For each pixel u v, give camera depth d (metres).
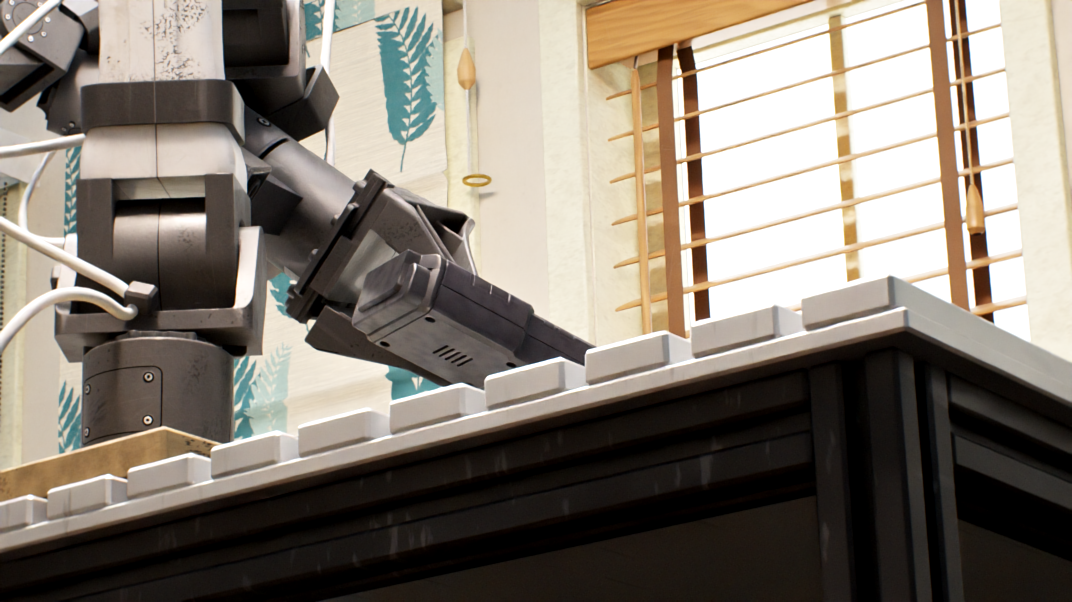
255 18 1.458
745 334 0.893
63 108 1.859
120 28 1.226
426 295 1.303
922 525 0.859
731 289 2.763
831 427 0.877
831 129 2.743
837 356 0.881
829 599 0.863
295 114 1.480
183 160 1.215
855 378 0.885
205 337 1.197
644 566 1.126
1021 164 2.470
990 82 2.653
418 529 0.966
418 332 1.323
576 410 0.927
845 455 0.873
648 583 1.153
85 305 1.209
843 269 2.695
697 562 1.122
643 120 2.850
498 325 1.317
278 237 1.420
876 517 0.860
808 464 0.880
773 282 2.737
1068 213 2.436
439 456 0.970
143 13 1.225
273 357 2.881
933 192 2.659
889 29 2.733
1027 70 2.490
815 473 0.877
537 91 2.823
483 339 1.314
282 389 2.863
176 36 1.224
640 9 2.773
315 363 2.845
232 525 1.018
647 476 0.914
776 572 1.142
